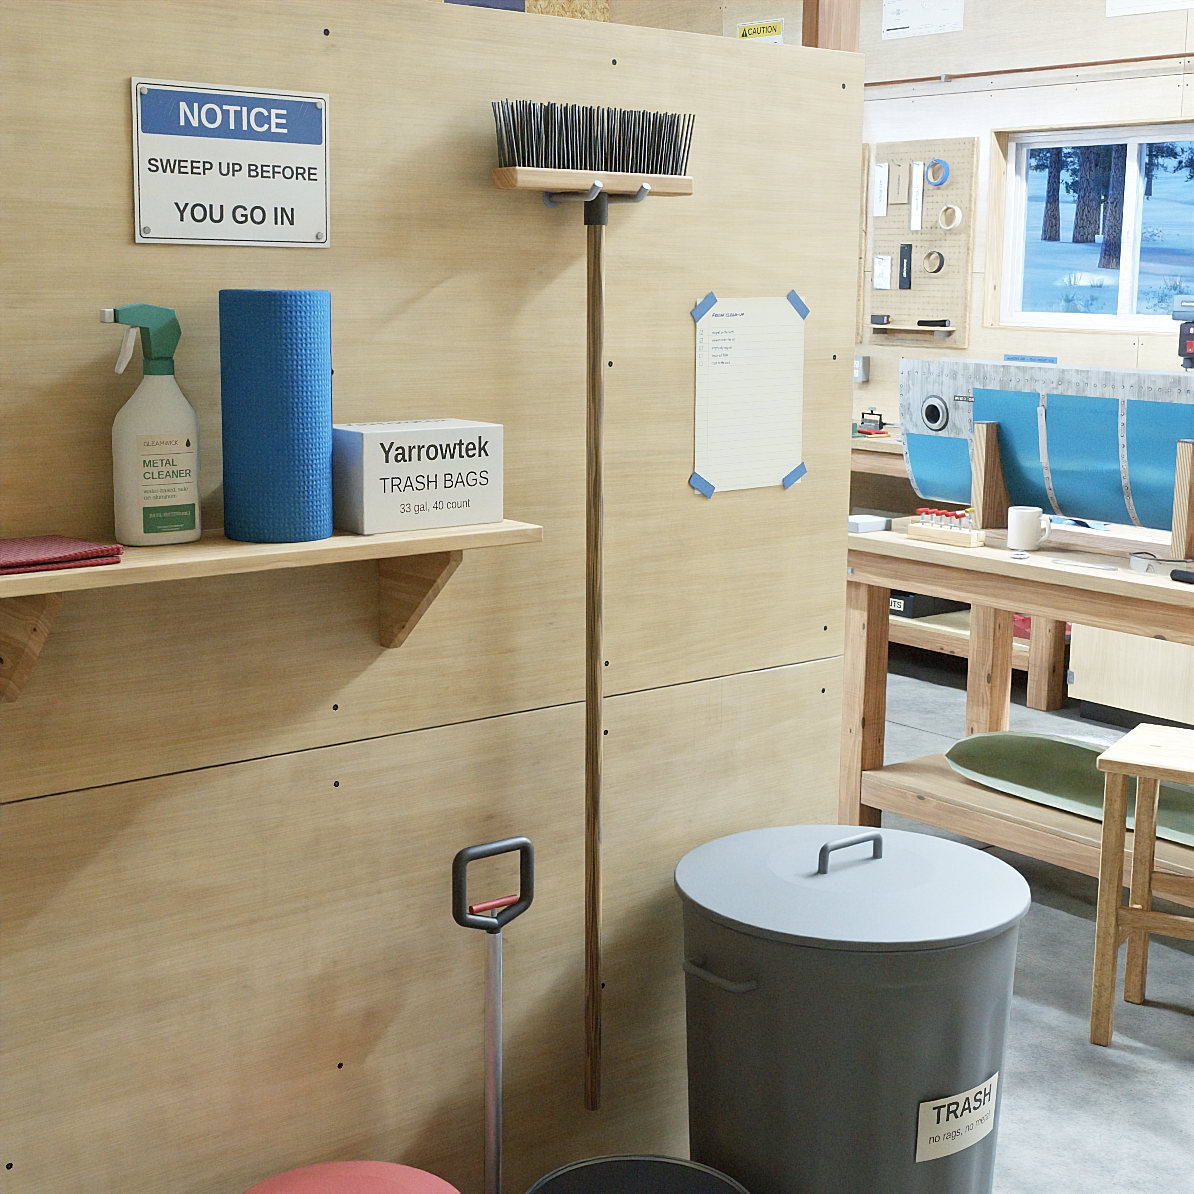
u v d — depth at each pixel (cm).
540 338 240.9
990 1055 245.6
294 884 228.6
